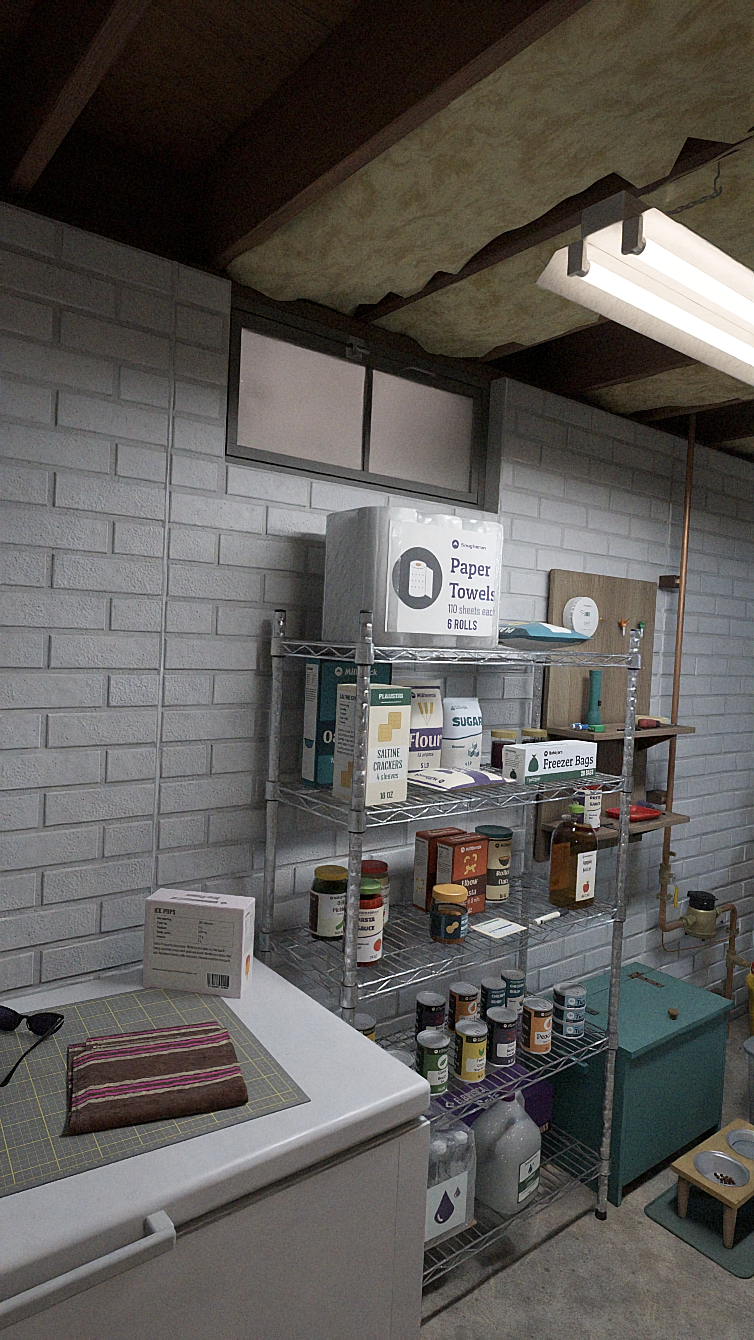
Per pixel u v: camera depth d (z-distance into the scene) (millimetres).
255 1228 1012
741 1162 2126
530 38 1018
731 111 1177
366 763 1553
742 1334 1754
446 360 2142
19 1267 828
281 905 1847
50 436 1470
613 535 2558
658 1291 1860
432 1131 1679
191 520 1653
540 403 2298
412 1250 1189
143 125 1605
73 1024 1303
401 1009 2100
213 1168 977
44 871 1514
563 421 2373
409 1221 1182
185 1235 951
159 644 1629
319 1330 1087
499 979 2142
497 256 1601
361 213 1451
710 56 1025
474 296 1779
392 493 2054
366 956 1598
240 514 1722
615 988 2061
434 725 1888
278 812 1827
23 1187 924
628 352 2283
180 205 1763
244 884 1782
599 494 2494
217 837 1733
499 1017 1906
